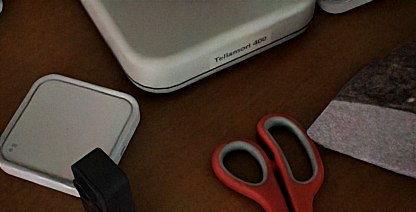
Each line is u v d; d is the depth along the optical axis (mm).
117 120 548
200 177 532
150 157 544
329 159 538
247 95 575
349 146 527
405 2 631
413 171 519
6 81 592
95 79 590
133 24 562
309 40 607
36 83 570
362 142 520
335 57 596
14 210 520
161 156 544
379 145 515
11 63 603
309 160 538
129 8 572
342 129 519
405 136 501
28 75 595
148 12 569
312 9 587
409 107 489
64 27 625
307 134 539
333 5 612
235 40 558
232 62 576
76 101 560
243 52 573
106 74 593
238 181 516
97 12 579
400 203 513
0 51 612
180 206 518
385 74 509
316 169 520
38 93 566
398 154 514
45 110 556
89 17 631
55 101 560
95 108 555
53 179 517
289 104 569
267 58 597
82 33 620
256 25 561
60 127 546
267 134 540
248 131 555
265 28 566
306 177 529
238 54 572
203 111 567
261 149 533
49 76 574
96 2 580
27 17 634
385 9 626
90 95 563
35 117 552
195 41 550
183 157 543
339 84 579
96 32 621
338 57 596
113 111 553
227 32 555
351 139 522
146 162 541
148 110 570
